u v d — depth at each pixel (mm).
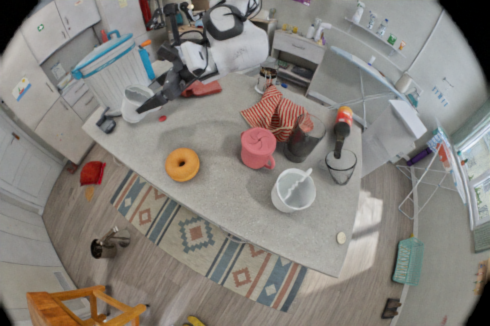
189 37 1493
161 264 1060
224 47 236
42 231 850
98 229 1106
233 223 348
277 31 1136
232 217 354
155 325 822
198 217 1231
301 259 318
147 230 1157
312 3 813
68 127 987
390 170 1537
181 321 872
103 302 814
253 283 1040
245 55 246
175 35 1206
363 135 1122
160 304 916
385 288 935
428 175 1144
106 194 1256
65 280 715
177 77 268
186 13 981
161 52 214
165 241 1134
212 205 363
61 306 278
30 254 440
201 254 1116
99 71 283
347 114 437
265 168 407
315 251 326
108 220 1155
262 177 397
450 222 562
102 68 281
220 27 205
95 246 919
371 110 1562
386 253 1102
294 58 1599
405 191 1419
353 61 935
